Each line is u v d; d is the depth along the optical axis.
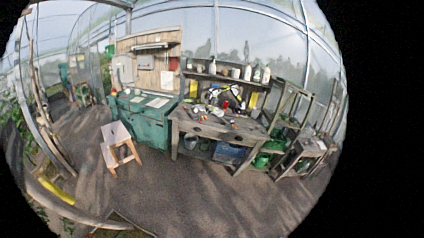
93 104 3.212
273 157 1.153
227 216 0.629
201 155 1.392
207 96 0.979
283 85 0.646
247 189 0.901
